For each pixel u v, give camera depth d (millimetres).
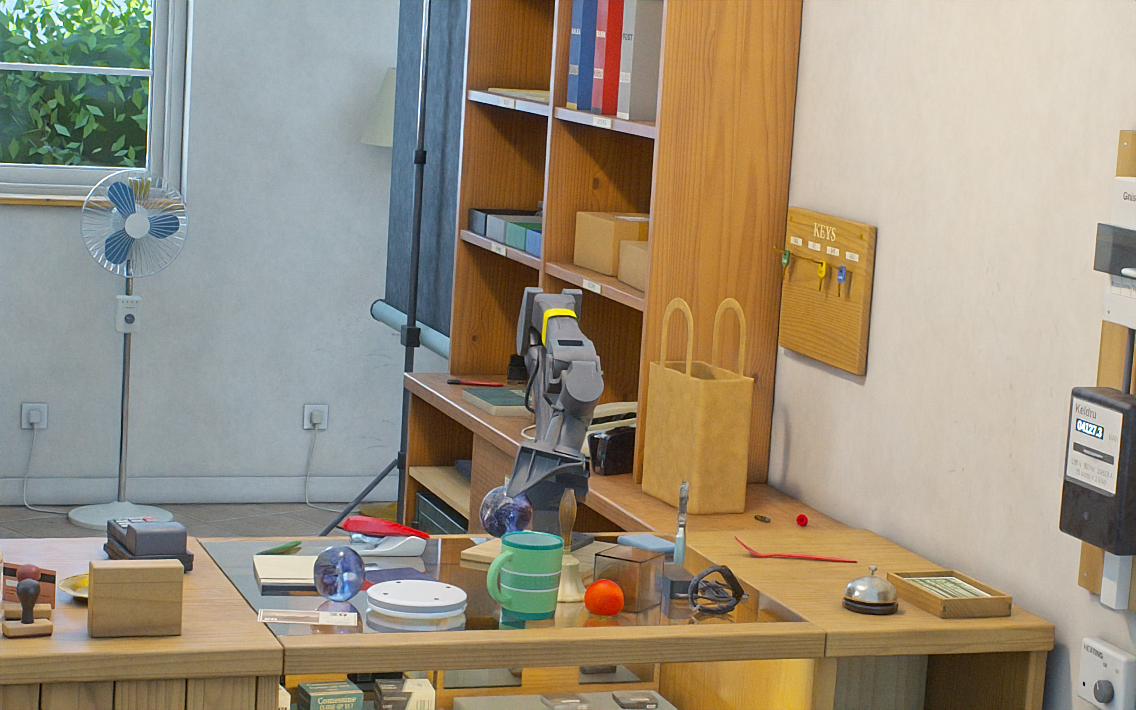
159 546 3621
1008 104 3859
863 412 4333
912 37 4170
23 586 3237
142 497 8415
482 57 5697
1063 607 3688
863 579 3676
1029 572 3784
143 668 3223
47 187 8258
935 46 4091
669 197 4559
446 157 7225
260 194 8395
